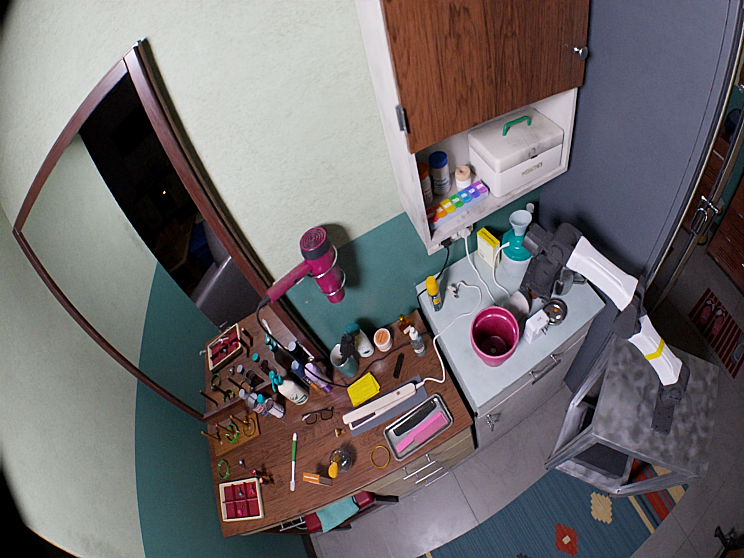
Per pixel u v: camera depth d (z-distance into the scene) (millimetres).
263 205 648
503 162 735
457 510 1286
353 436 902
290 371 963
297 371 906
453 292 1030
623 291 632
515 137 778
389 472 828
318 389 1014
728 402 1253
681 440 636
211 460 824
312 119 606
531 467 1370
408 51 440
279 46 479
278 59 493
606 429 722
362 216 828
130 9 237
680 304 1746
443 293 1063
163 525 412
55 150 196
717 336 1527
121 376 531
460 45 476
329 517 933
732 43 313
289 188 665
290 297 845
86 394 338
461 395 1123
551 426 1484
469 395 878
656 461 632
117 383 499
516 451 1435
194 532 525
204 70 412
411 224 940
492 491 1326
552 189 1069
